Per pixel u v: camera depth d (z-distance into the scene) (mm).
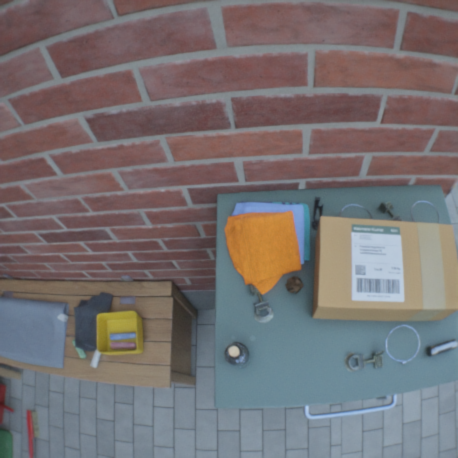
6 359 1165
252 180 721
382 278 551
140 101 524
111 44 420
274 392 571
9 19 344
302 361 590
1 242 1004
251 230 679
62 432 1416
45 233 938
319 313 586
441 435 1232
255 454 1332
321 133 592
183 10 383
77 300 1262
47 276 1286
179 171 692
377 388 550
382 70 458
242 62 461
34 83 463
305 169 687
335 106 533
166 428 1420
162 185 734
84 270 1209
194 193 765
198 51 445
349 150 630
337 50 436
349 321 613
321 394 559
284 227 667
